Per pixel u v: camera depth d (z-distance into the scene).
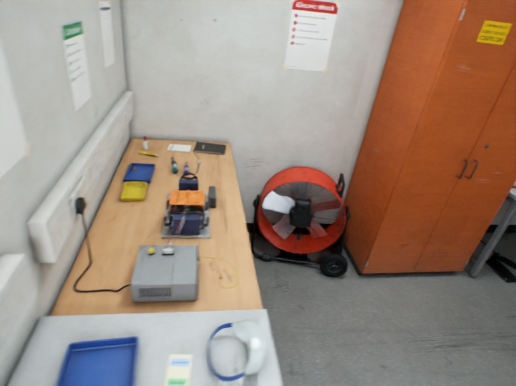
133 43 2.015
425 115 1.879
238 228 1.550
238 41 2.089
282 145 2.513
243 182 2.638
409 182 2.116
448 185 2.173
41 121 0.976
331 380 1.827
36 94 0.940
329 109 2.411
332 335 2.082
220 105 2.289
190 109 2.276
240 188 2.663
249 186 2.665
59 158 1.114
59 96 1.098
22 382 0.821
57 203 0.993
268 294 2.319
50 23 1.015
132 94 2.090
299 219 2.387
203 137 2.396
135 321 1.007
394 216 2.252
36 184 0.956
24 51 0.869
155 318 1.024
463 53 1.717
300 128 2.459
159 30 1.997
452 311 2.362
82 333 0.952
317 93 2.336
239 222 1.591
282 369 1.853
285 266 2.583
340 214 2.569
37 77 0.943
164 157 2.101
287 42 2.130
